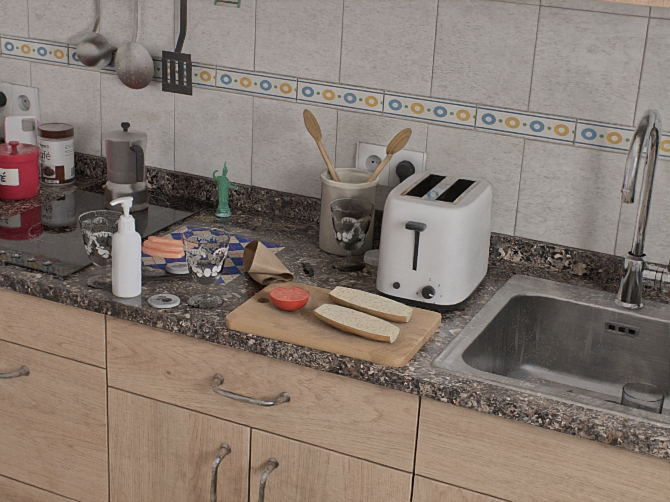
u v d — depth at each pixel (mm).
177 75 2433
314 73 2289
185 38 2397
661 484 1602
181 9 2360
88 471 2096
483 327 1891
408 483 1791
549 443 1660
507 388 1685
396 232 1931
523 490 1703
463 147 2196
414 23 2164
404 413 1755
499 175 2181
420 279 1937
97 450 2069
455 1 2116
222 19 2345
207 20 2361
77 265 2054
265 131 2380
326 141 2323
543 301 2051
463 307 1976
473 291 2015
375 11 2192
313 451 1854
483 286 2077
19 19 2575
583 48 2039
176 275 2040
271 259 2026
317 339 1778
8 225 2241
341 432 1818
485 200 1999
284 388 1842
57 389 2068
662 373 1989
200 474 1977
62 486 2138
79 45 2455
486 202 2006
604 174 2090
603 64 2031
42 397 2091
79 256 2098
